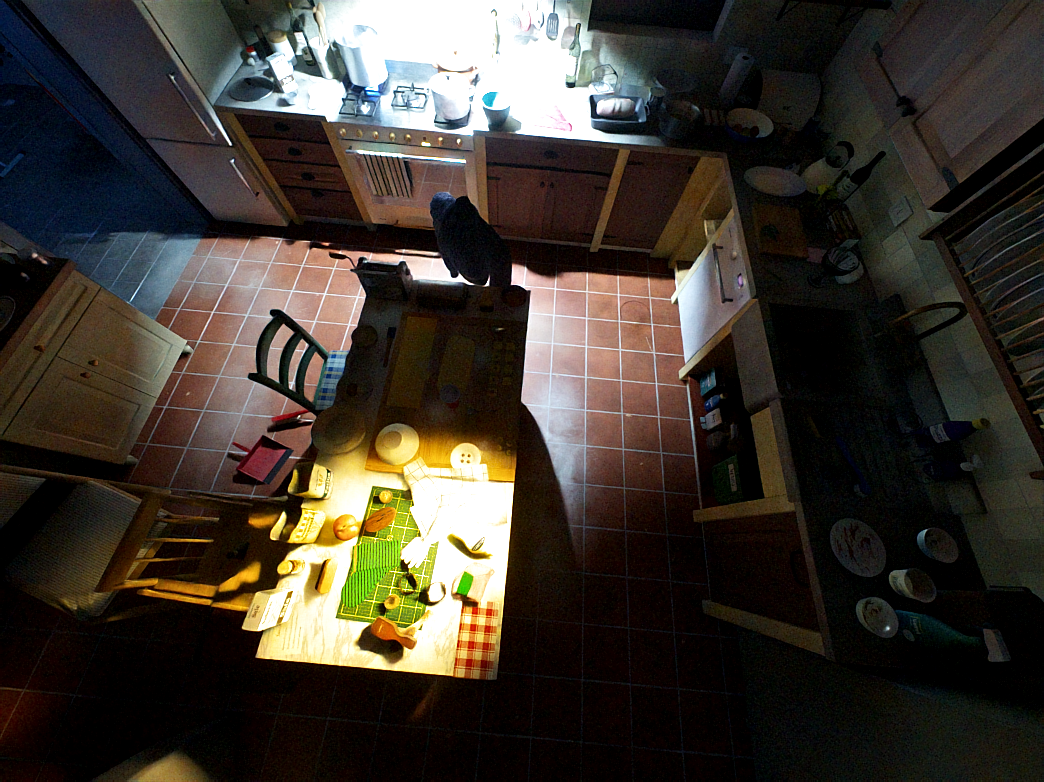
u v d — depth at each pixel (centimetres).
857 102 197.9
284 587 123.0
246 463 222.6
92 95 212.2
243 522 156.9
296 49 236.7
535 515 217.2
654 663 190.4
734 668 190.8
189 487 216.3
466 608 122.4
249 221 291.1
